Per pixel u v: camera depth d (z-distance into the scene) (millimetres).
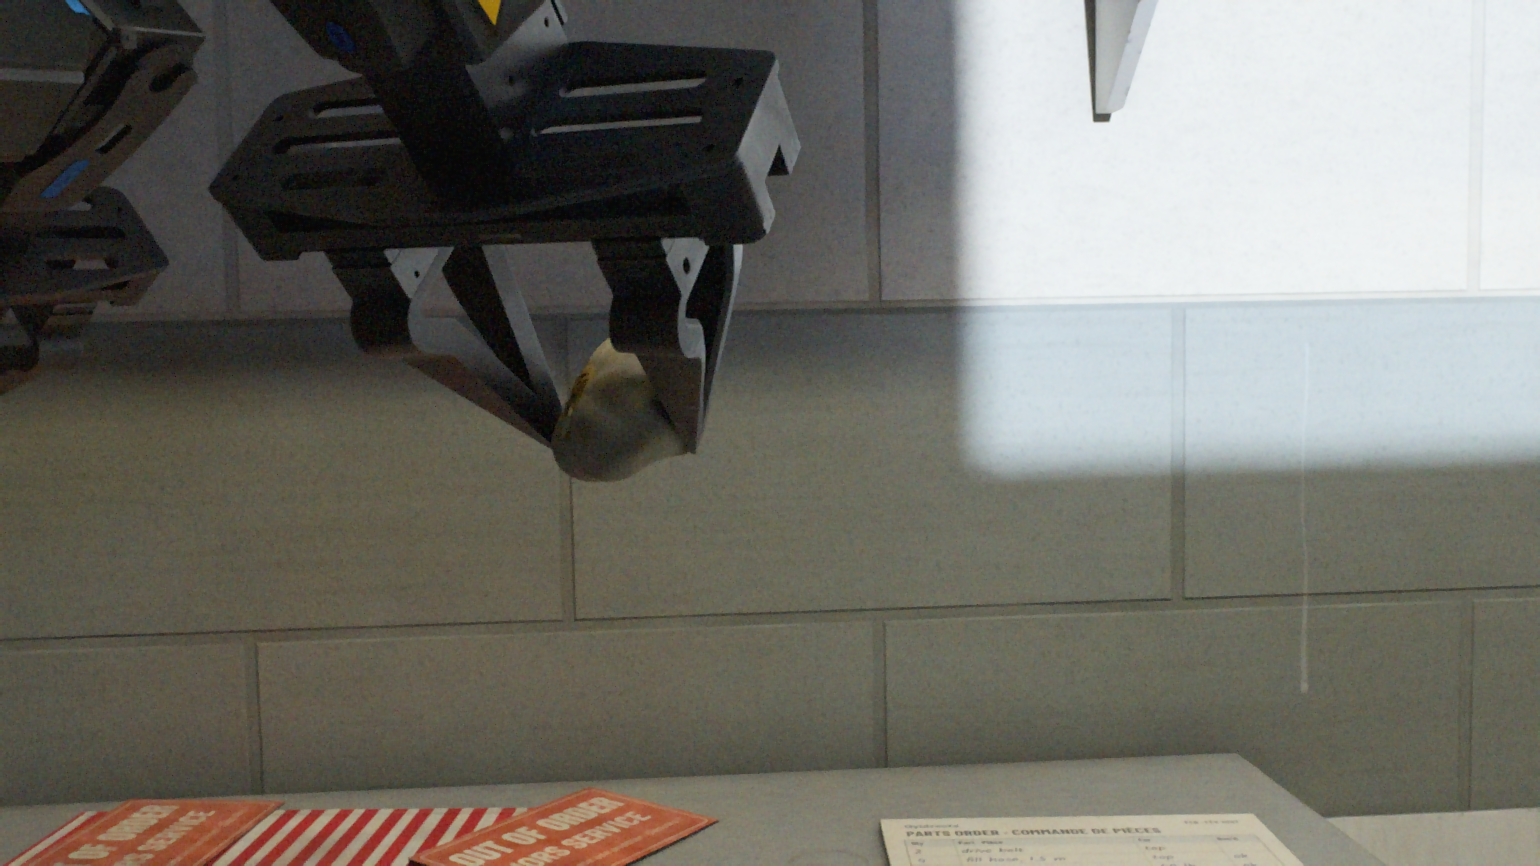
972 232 926
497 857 783
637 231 344
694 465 924
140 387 893
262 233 381
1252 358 947
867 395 929
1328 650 967
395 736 922
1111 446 944
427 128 344
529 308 908
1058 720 956
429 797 902
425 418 908
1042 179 927
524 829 826
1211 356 945
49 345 561
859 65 913
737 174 324
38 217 513
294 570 909
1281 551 959
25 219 509
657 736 935
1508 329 960
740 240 337
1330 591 964
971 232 926
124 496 897
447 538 915
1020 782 909
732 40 905
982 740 953
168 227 887
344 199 353
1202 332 943
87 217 561
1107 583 951
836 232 919
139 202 885
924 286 927
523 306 429
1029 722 954
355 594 913
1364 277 949
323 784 921
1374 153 943
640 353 366
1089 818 829
